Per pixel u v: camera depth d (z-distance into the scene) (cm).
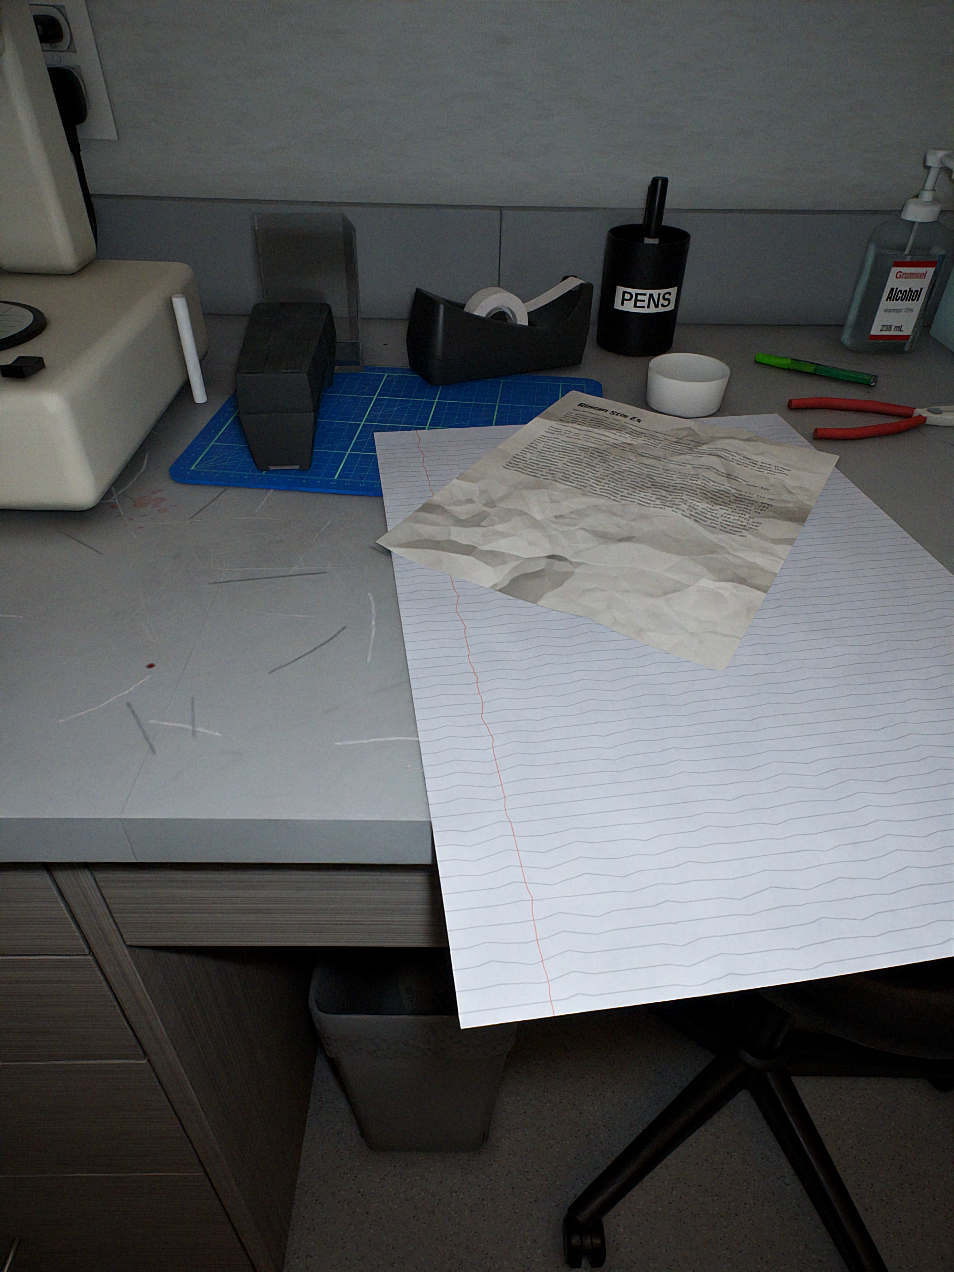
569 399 65.8
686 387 62.7
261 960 74.7
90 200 75.2
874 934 30.2
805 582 46.9
